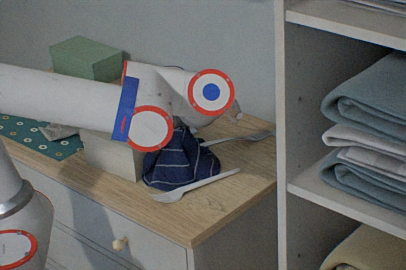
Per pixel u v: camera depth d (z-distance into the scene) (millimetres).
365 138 1247
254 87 1908
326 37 1312
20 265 1321
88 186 1690
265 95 1894
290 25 1225
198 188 1657
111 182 1699
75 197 1767
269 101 1892
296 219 1412
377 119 1229
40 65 2535
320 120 1375
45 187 1847
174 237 1535
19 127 1948
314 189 1327
